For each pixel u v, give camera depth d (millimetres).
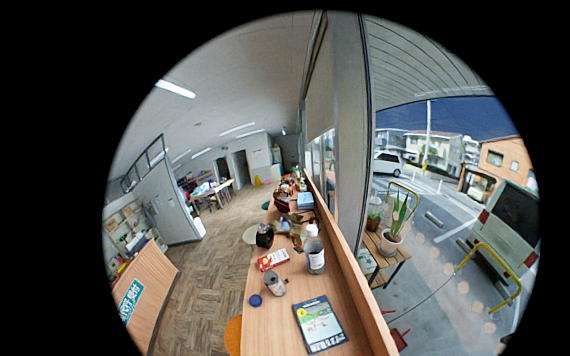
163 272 771
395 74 521
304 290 395
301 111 1523
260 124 2792
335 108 324
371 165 471
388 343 156
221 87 497
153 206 959
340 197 540
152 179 742
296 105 1870
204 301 938
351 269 349
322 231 668
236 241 1964
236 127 2251
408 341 635
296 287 404
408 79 516
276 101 1480
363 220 648
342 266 446
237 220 2611
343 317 309
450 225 2102
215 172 4315
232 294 1125
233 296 1105
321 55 287
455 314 628
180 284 1005
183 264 1353
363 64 167
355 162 454
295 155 6668
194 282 1123
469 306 591
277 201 832
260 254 537
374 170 5868
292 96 1391
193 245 1831
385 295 1122
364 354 202
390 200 1951
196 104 512
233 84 554
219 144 3363
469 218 2387
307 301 348
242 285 1254
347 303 348
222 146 3706
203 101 551
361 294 286
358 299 309
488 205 749
